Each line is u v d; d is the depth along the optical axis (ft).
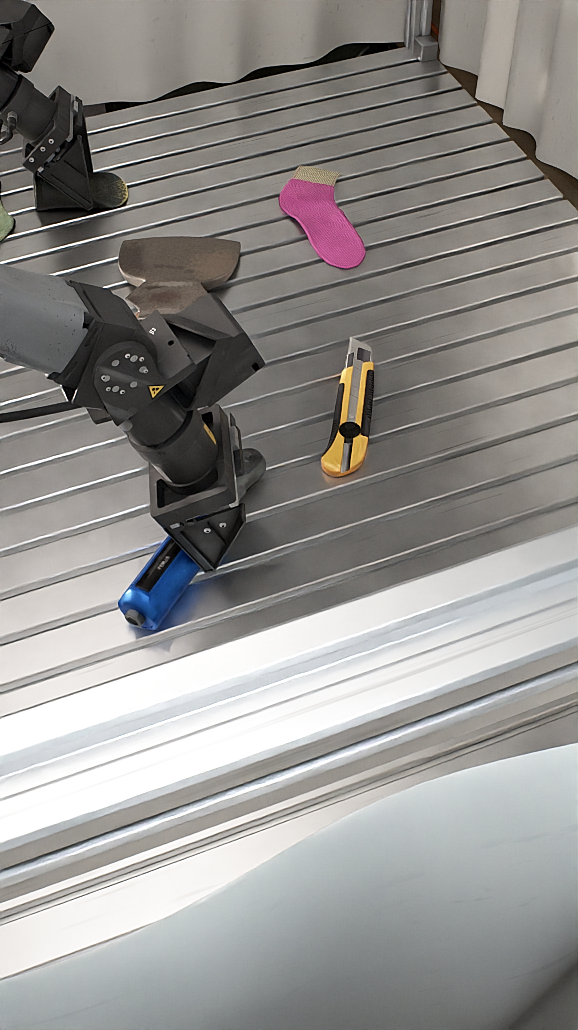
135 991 0.704
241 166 4.373
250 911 0.692
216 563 2.980
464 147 4.414
